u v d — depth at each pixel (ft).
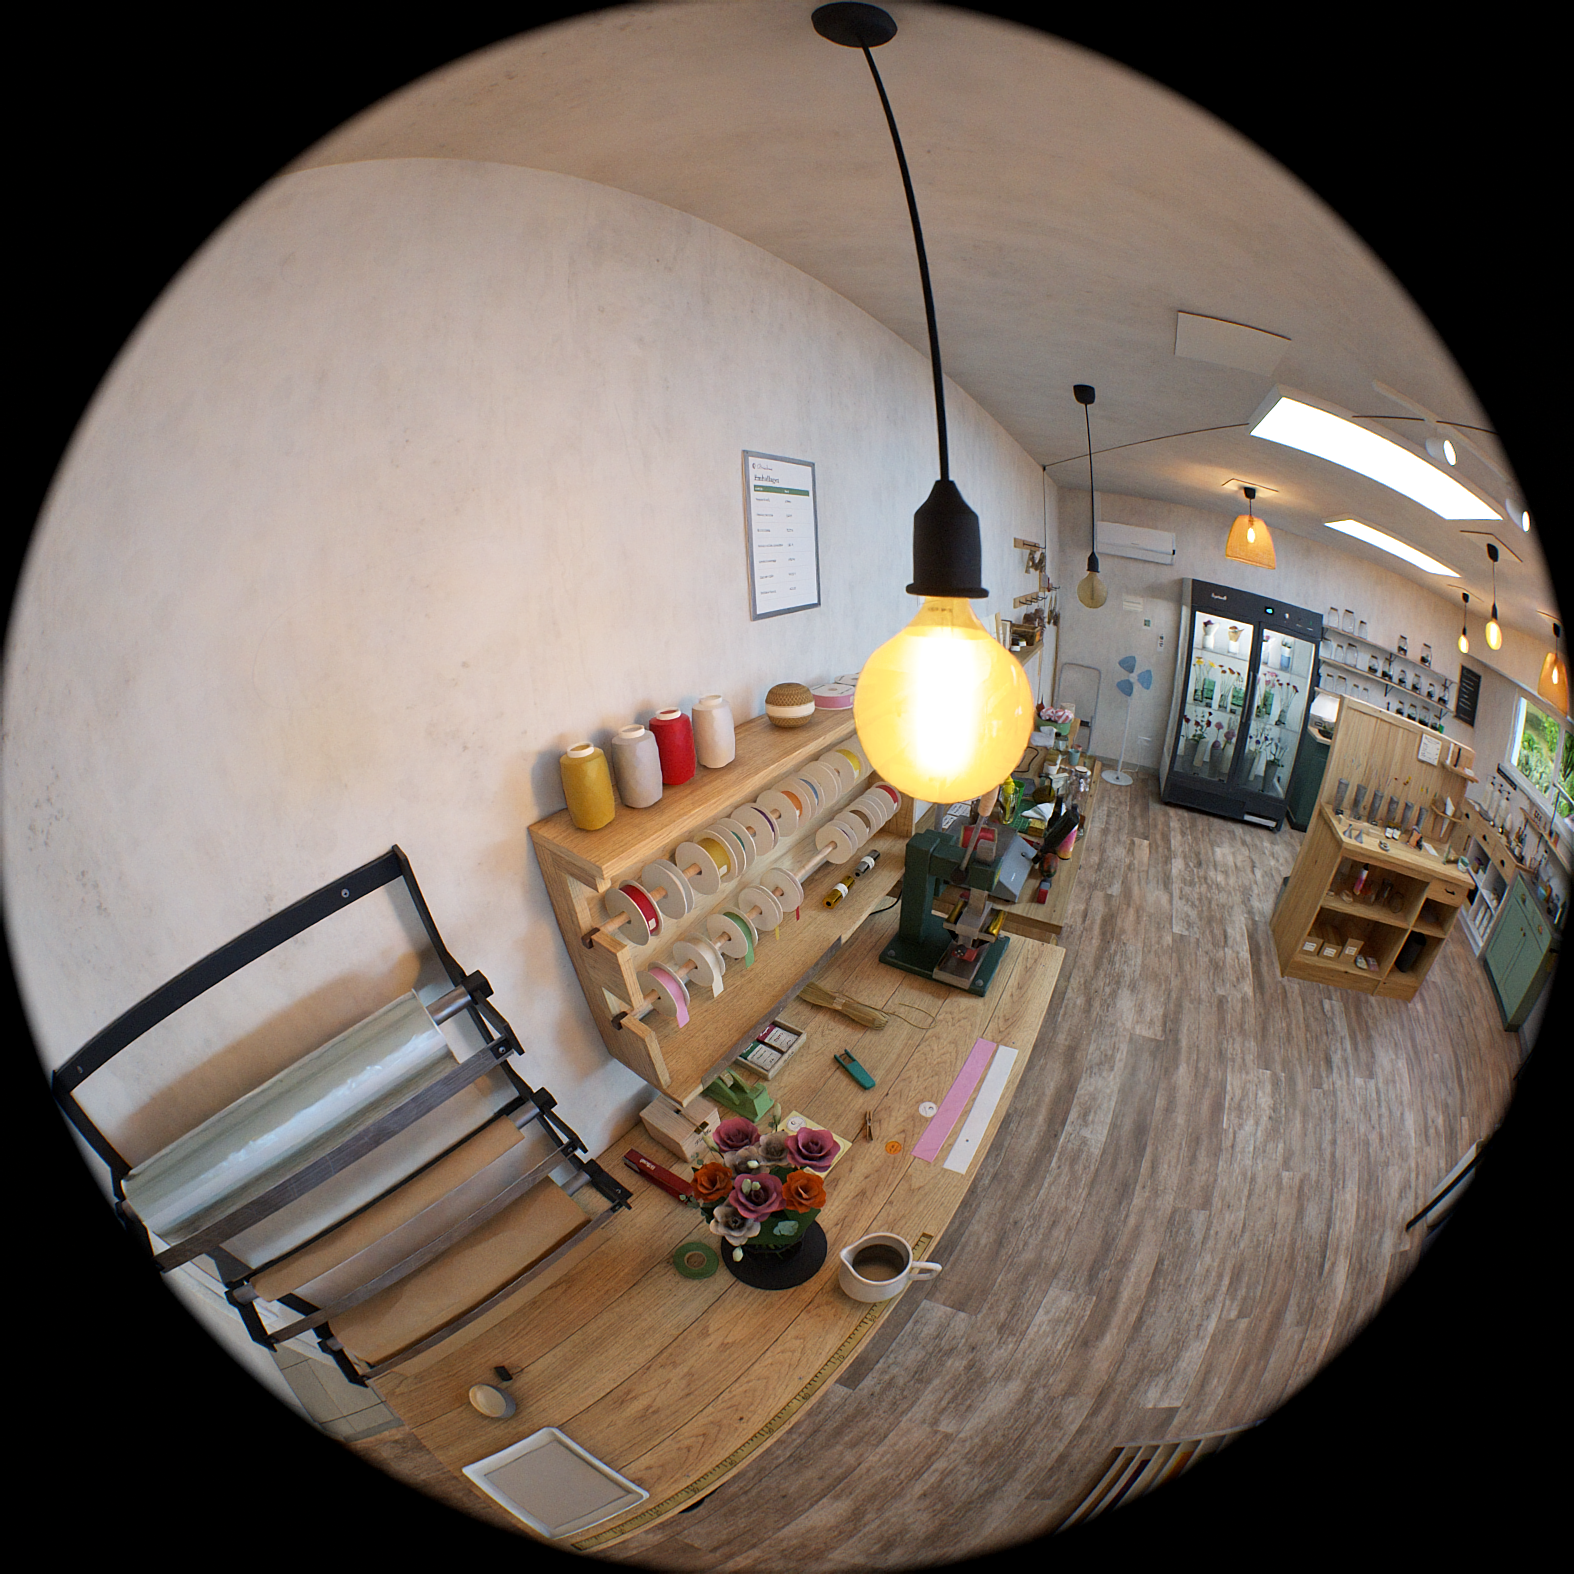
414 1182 1.364
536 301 1.390
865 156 1.131
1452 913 3.120
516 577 1.862
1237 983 6.554
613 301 1.680
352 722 1.423
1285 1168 3.106
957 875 4.022
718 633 2.934
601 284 1.581
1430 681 6.316
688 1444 0.930
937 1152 2.817
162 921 0.746
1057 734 8.056
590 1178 2.219
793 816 3.195
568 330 1.587
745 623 3.102
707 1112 2.932
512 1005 2.214
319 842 1.365
